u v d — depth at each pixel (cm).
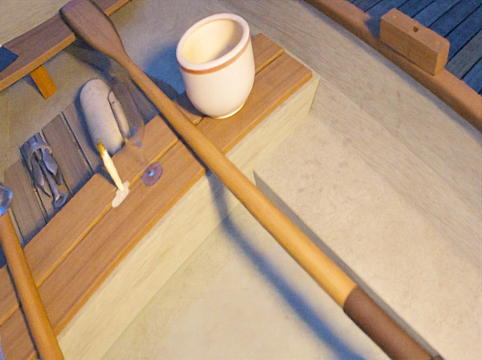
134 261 79.0
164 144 90.3
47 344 60.4
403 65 86.0
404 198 98.8
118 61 102.5
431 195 94.7
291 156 104.7
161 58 124.1
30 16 124.6
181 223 87.6
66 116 118.7
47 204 100.3
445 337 84.1
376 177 102.0
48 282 70.6
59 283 70.8
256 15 114.9
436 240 95.1
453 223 92.6
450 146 88.2
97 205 80.8
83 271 72.7
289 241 74.9
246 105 97.4
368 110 100.6
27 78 128.0
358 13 91.2
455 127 85.2
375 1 230.5
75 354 72.4
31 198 101.0
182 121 88.3
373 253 92.5
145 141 90.6
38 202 101.1
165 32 131.9
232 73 84.2
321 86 108.0
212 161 83.2
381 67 92.9
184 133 87.4
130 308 83.6
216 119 94.7
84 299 70.7
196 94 84.9
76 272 72.4
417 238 95.2
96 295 72.8
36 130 116.9
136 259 79.3
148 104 121.6
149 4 136.0
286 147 106.1
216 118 94.5
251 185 80.4
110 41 106.5
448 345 83.3
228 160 83.7
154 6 135.8
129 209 80.8
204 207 92.3
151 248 82.2
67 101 124.3
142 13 136.8
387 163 100.0
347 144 105.9
